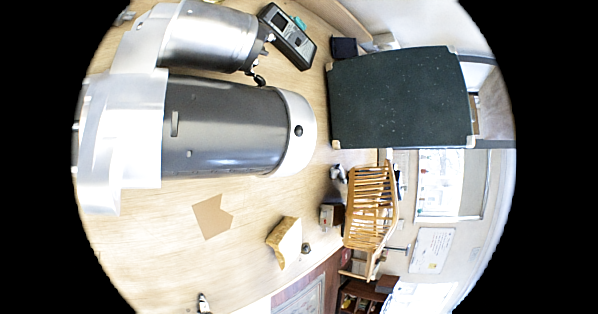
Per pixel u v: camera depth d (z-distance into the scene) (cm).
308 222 34.5
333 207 35.4
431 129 24.9
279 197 29.3
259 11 25.6
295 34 29.1
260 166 16.1
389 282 194.5
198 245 19.0
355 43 41.0
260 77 19.4
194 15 9.7
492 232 101.7
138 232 13.4
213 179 21.4
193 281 17.4
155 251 14.6
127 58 7.1
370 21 43.4
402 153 208.8
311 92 35.6
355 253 265.3
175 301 14.4
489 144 38.8
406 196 214.3
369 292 212.1
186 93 10.6
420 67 24.5
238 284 22.5
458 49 41.3
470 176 154.7
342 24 42.3
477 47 30.8
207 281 19.0
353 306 231.4
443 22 29.8
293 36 28.7
